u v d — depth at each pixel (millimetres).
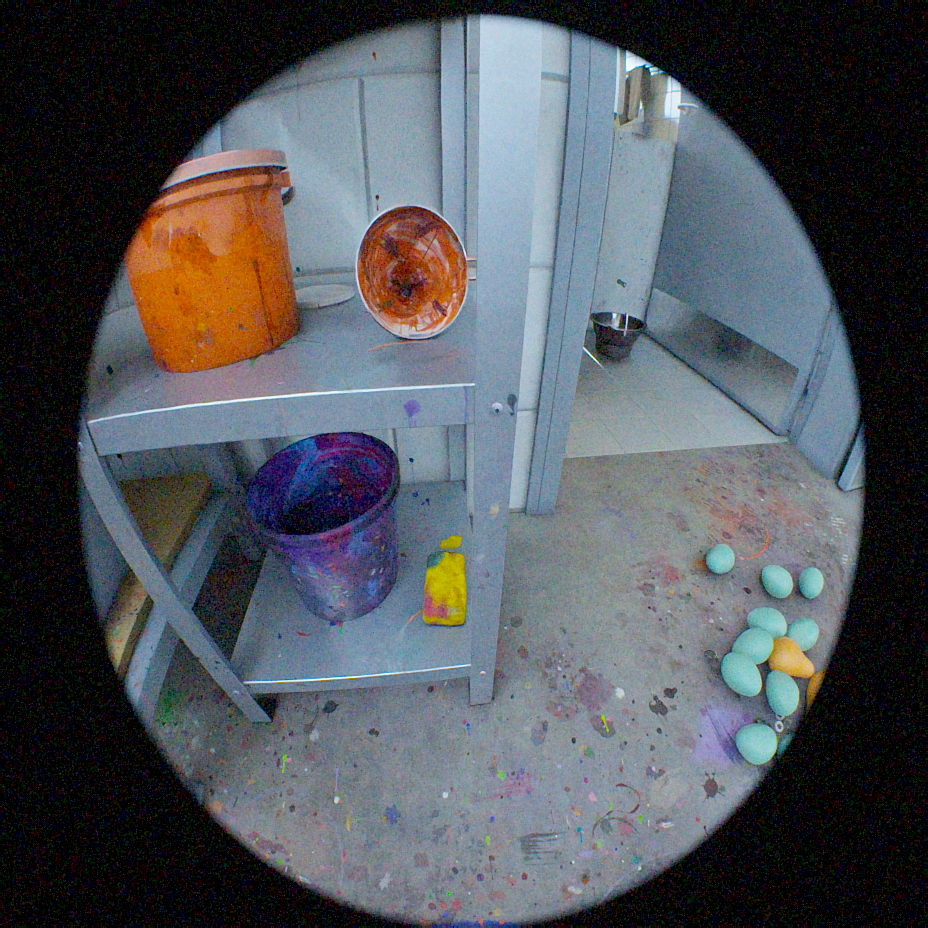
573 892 371
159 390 265
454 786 476
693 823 416
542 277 603
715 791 444
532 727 537
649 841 409
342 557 453
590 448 1119
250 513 436
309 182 481
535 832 432
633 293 1917
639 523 874
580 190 523
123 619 415
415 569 616
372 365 291
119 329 530
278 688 474
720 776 460
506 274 224
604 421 1247
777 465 1064
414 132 467
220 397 251
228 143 427
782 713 491
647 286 1903
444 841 424
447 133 463
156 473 699
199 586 531
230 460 656
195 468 708
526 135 183
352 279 565
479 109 174
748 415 1313
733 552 798
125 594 446
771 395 1198
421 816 446
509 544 821
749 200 1152
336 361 298
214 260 254
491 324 240
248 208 260
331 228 520
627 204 1662
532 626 670
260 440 697
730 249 1307
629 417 1274
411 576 605
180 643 611
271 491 527
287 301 331
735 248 1279
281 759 488
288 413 259
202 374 285
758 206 1115
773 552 793
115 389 273
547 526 865
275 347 328
